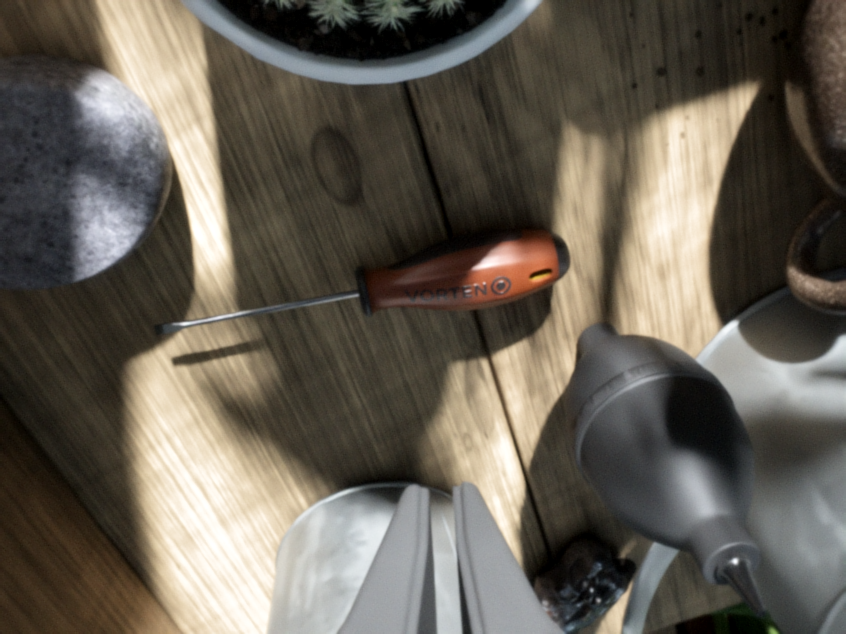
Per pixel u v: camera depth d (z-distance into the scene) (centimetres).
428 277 26.8
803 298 27.2
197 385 30.2
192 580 35.7
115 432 30.8
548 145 27.3
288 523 34.7
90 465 31.4
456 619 27.6
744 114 27.8
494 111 26.4
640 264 30.5
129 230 23.4
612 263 30.2
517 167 27.6
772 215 30.2
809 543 25.8
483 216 28.4
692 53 26.4
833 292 25.9
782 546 26.9
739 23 26.1
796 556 26.3
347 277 28.8
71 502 31.4
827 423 26.9
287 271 28.3
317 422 32.1
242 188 26.4
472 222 28.4
